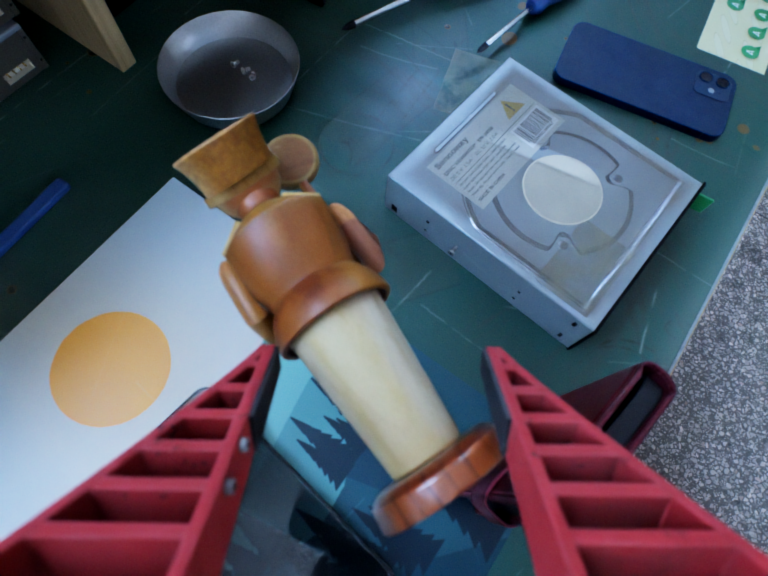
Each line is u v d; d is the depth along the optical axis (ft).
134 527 0.281
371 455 1.021
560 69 1.372
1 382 1.040
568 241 1.066
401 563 0.955
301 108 1.320
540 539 0.303
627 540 0.275
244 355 1.081
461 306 1.146
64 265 1.139
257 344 1.091
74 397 1.036
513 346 1.118
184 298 1.120
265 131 1.290
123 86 1.320
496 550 0.970
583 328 1.015
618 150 1.154
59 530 0.279
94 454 0.999
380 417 0.443
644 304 1.167
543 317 1.094
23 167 1.223
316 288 0.457
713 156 1.323
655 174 1.136
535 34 1.447
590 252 1.059
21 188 1.203
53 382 1.044
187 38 1.293
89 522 0.283
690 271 1.202
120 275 1.133
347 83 1.355
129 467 0.332
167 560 0.284
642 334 1.141
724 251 1.225
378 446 0.450
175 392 1.048
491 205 1.089
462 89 1.365
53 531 0.278
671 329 1.149
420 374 0.468
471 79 1.379
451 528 0.980
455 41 1.424
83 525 0.282
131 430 1.018
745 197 1.283
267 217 0.474
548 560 0.289
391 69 1.379
